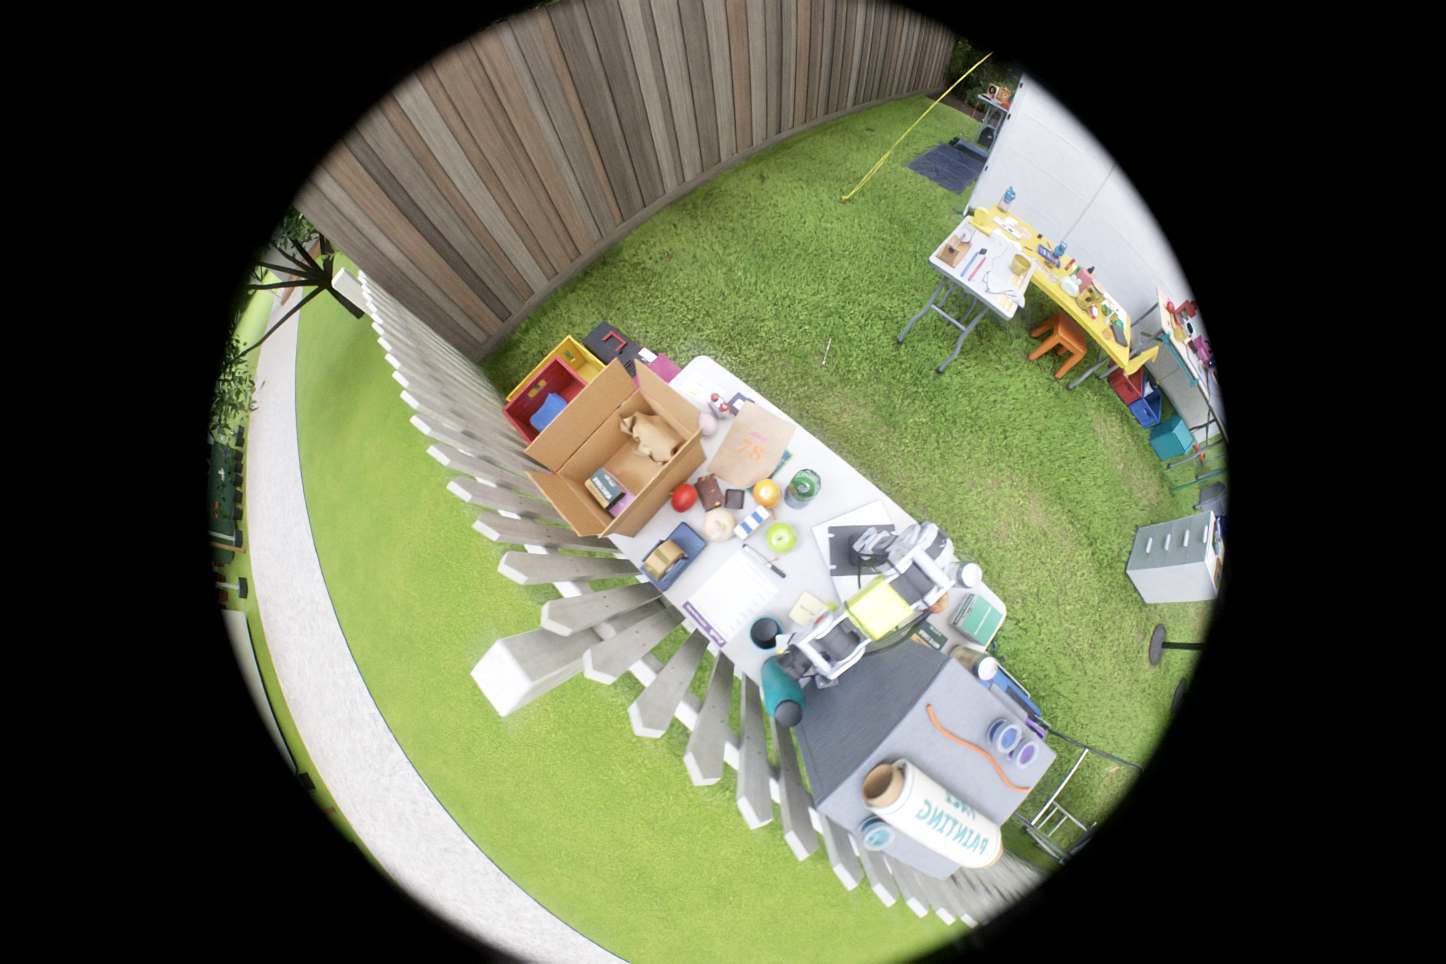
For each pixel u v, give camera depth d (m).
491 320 1.786
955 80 2.636
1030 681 1.215
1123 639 1.149
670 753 1.329
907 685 0.422
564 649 0.539
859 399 1.658
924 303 1.776
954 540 1.438
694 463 0.847
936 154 2.259
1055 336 1.384
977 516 1.462
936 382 1.653
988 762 0.330
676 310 1.914
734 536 0.846
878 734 0.387
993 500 1.460
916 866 0.295
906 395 1.648
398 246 1.047
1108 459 1.427
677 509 0.813
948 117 2.571
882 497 0.833
